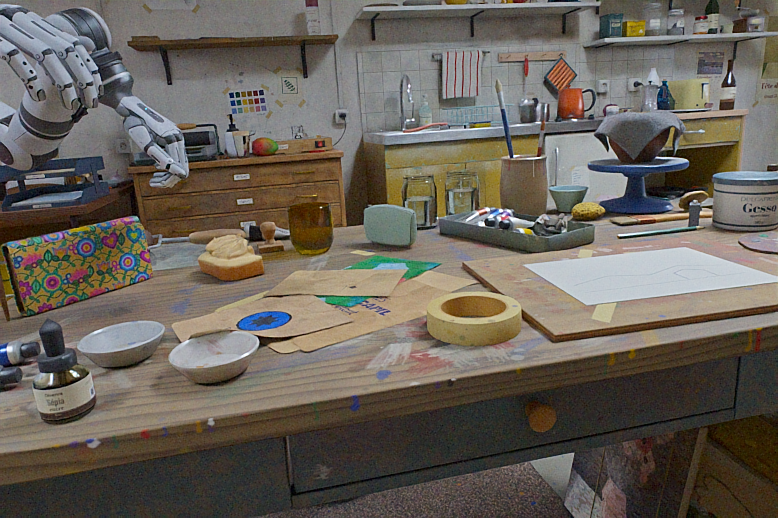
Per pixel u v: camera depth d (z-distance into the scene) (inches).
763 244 32.39
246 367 20.25
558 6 114.46
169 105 110.55
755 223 36.11
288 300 27.88
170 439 17.20
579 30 125.66
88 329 25.99
